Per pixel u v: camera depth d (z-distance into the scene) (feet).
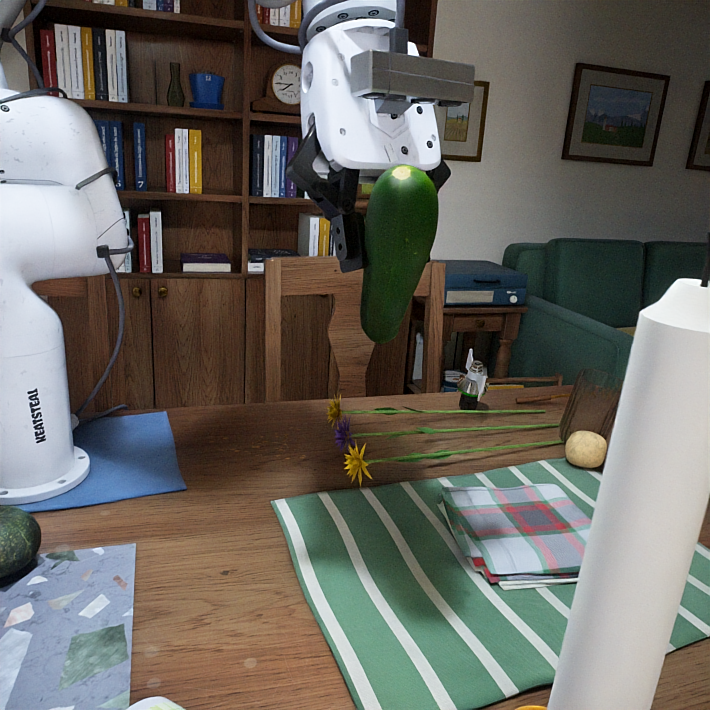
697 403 0.308
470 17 7.938
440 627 1.628
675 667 1.549
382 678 1.448
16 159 1.964
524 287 7.886
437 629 1.620
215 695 1.384
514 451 2.689
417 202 1.287
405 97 1.329
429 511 2.168
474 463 2.556
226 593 1.708
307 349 7.584
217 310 7.089
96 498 2.101
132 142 7.151
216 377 7.345
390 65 1.270
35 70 2.184
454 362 9.477
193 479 2.285
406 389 8.926
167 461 2.381
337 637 1.564
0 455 2.016
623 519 0.341
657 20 8.742
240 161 6.891
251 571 1.806
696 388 0.306
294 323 7.424
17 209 1.837
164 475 2.279
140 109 6.269
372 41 1.437
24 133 1.950
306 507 2.136
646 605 0.346
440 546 1.975
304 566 1.827
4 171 1.970
